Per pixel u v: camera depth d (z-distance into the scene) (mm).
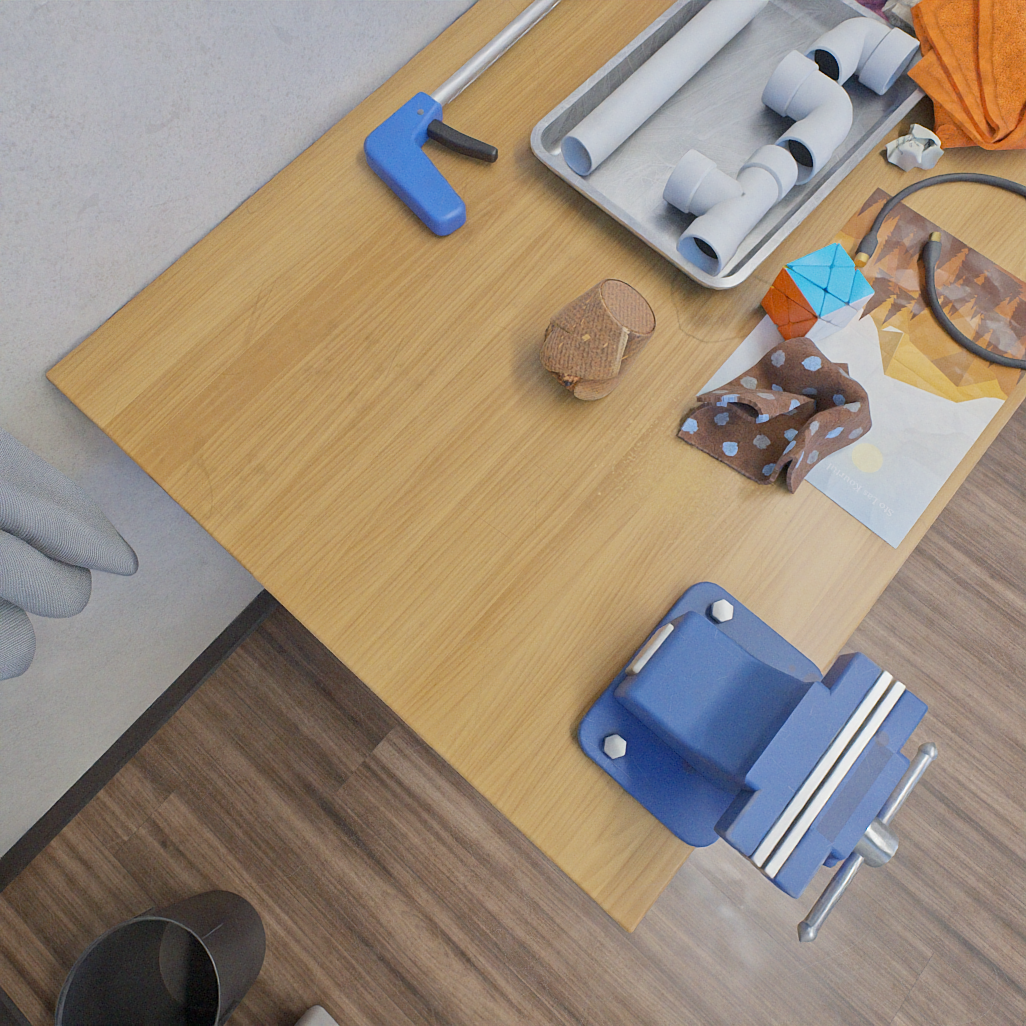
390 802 1347
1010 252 655
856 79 709
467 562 575
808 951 1277
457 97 705
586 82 672
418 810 1343
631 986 1262
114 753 1308
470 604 566
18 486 493
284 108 643
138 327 635
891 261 651
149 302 642
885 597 1453
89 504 597
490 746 536
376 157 655
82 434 714
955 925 1288
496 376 620
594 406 612
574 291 644
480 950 1278
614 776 517
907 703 423
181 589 1099
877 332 631
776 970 1268
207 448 602
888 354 625
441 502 589
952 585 1460
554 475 595
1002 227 662
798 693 437
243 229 663
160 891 1305
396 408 612
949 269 649
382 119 698
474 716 542
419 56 720
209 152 611
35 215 529
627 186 674
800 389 592
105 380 620
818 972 1268
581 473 596
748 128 692
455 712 543
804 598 567
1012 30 640
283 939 1283
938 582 1461
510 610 564
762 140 688
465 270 650
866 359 624
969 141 672
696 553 577
